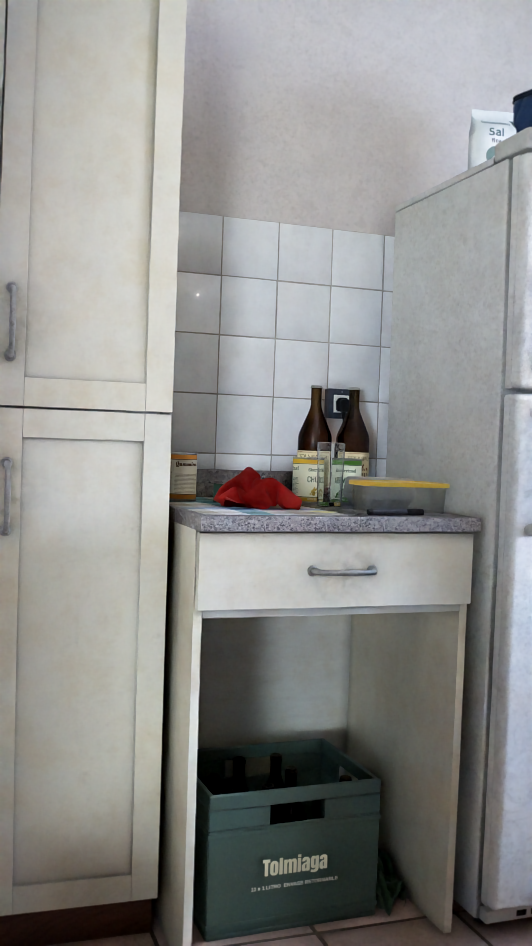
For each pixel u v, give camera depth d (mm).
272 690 2414
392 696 2242
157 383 1851
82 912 1901
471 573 1948
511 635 1910
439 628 2040
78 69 1785
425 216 2278
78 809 1839
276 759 2281
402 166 2513
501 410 1962
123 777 1866
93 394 1811
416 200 2324
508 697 1914
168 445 1863
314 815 2323
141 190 1834
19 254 1756
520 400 1897
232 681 2378
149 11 1825
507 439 1926
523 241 1890
